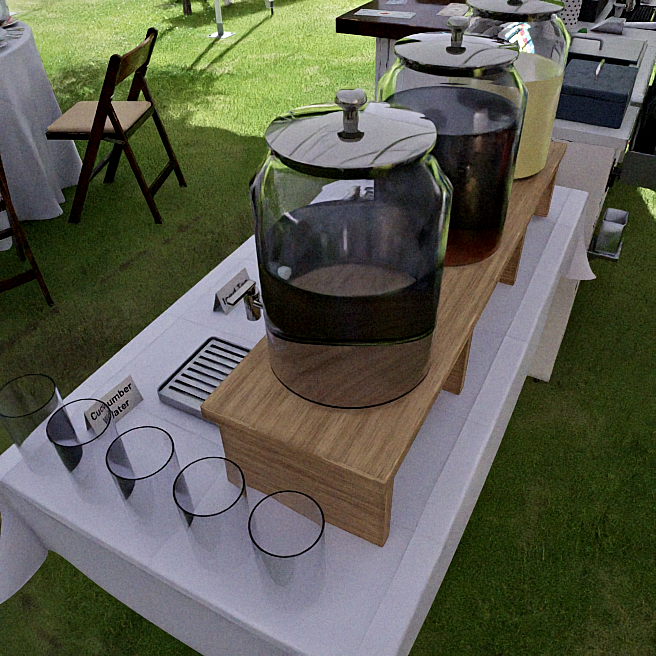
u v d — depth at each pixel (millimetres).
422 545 743
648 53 1989
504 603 1438
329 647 651
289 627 669
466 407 917
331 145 546
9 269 2616
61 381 2052
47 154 2910
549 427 1858
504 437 1825
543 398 1952
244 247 1280
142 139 3682
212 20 5980
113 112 2545
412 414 696
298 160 536
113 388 901
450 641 1374
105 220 2921
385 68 1624
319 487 728
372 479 631
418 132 570
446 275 905
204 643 824
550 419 1882
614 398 1942
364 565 725
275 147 557
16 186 2809
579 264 1559
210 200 3029
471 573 1501
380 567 723
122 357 1024
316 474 714
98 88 4477
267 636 670
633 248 2617
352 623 671
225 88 4326
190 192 3117
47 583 1503
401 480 819
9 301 2434
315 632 664
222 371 964
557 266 1200
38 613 1442
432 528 761
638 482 1690
